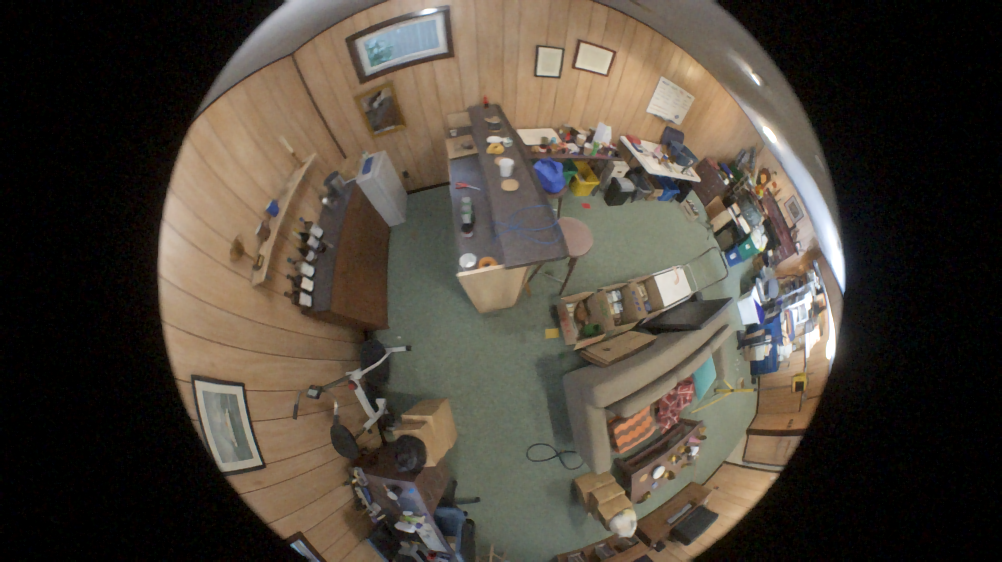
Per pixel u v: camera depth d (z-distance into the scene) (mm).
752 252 1464
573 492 1103
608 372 1102
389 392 1545
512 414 1515
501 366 1689
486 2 509
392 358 1681
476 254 1147
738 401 1119
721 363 1037
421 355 1709
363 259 1499
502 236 949
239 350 305
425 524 500
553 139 1632
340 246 1175
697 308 1340
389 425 1403
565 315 1623
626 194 2161
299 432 487
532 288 1968
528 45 958
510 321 1846
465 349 1744
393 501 573
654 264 2080
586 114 1733
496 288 1216
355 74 798
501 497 1118
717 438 964
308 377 802
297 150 812
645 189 2334
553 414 1505
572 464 1268
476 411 1523
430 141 1812
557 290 1960
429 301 1910
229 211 288
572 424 1300
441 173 2290
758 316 1361
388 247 2141
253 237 516
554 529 841
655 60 829
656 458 892
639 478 817
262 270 523
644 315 1580
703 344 1033
